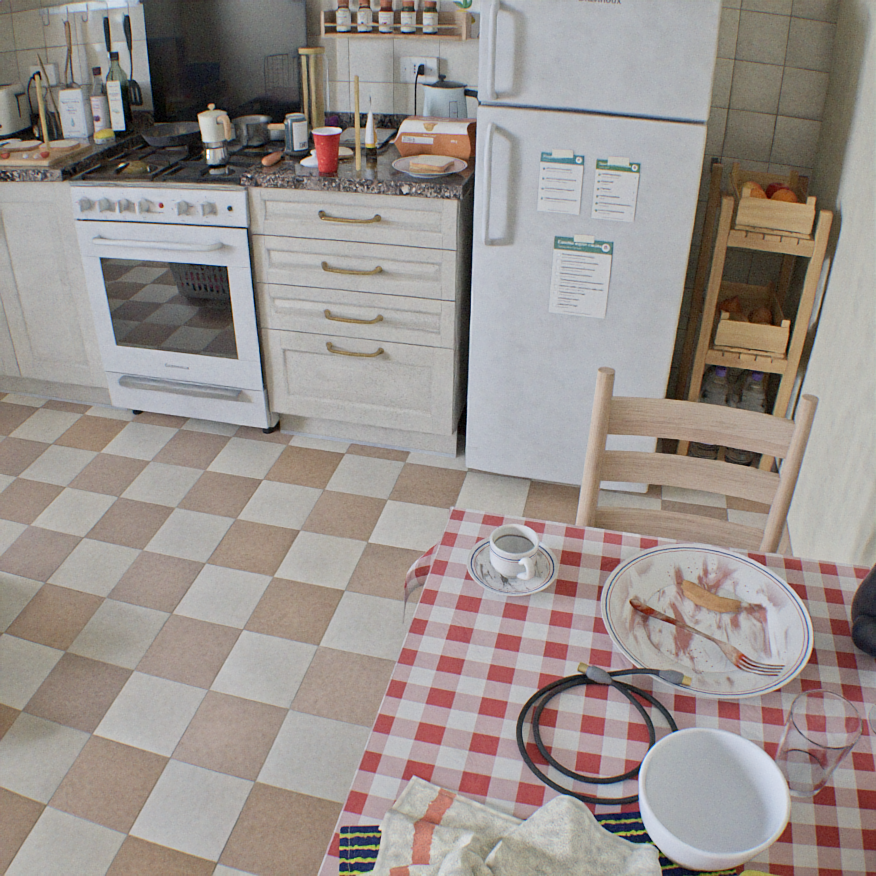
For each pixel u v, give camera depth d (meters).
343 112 2.595
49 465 2.551
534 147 1.920
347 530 2.305
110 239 2.318
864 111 1.813
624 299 2.074
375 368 2.433
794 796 0.759
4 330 2.701
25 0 2.606
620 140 1.861
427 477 2.522
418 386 2.428
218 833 1.508
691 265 2.612
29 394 2.924
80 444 2.656
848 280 1.881
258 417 2.606
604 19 1.721
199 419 2.794
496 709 0.863
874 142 1.725
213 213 2.253
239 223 2.248
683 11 1.670
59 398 2.895
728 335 2.210
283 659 1.900
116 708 1.756
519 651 0.934
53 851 1.440
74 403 2.882
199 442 2.673
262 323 2.436
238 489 2.460
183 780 1.608
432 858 0.699
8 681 1.800
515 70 1.832
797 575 1.038
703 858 0.627
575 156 1.906
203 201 2.236
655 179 1.891
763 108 2.290
